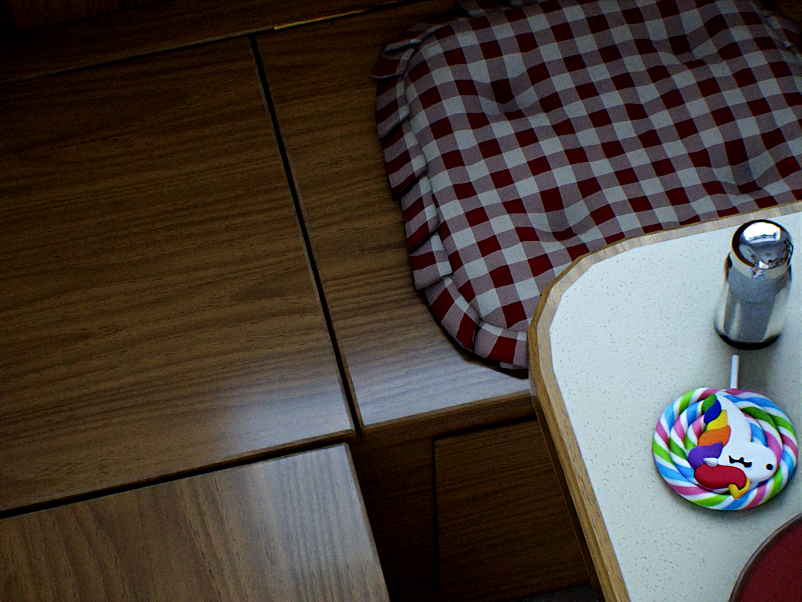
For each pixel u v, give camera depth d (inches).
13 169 67.18
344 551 59.39
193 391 62.44
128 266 64.98
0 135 67.96
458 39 67.69
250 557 59.38
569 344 49.13
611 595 45.70
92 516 60.26
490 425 64.76
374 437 61.98
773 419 47.56
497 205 64.40
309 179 66.58
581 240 63.46
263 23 70.19
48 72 69.36
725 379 48.48
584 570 74.52
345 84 68.64
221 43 69.77
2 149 67.64
